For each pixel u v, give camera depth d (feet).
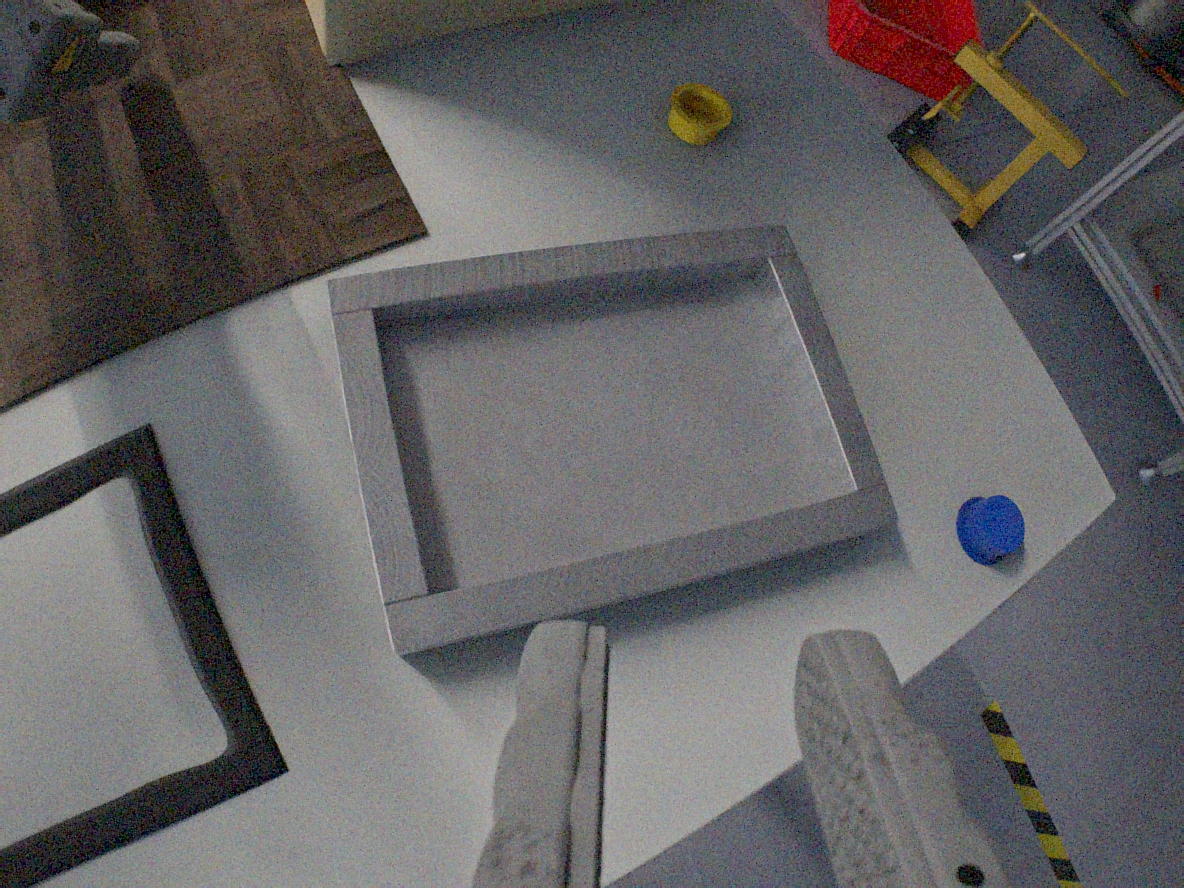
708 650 0.902
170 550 0.806
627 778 0.833
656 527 0.919
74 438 0.822
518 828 0.268
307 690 0.794
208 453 0.854
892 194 1.230
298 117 1.025
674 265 0.980
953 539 1.026
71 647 0.746
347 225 0.981
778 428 0.999
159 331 0.880
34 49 0.620
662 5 1.278
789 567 0.959
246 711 0.769
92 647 0.752
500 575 0.861
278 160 0.994
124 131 0.962
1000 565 1.030
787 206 1.163
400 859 0.754
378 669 0.818
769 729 0.884
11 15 0.595
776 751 0.877
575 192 1.084
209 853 0.710
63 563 0.773
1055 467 1.114
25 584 0.754
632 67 1.200
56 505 0.789
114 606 0.773
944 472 1.060
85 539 0.789
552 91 1.145
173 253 0.917
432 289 0.896
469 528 0.872
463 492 0.884
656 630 0.898
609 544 0.900
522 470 0.908
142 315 0.881
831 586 0.963
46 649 0.738
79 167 0.929
